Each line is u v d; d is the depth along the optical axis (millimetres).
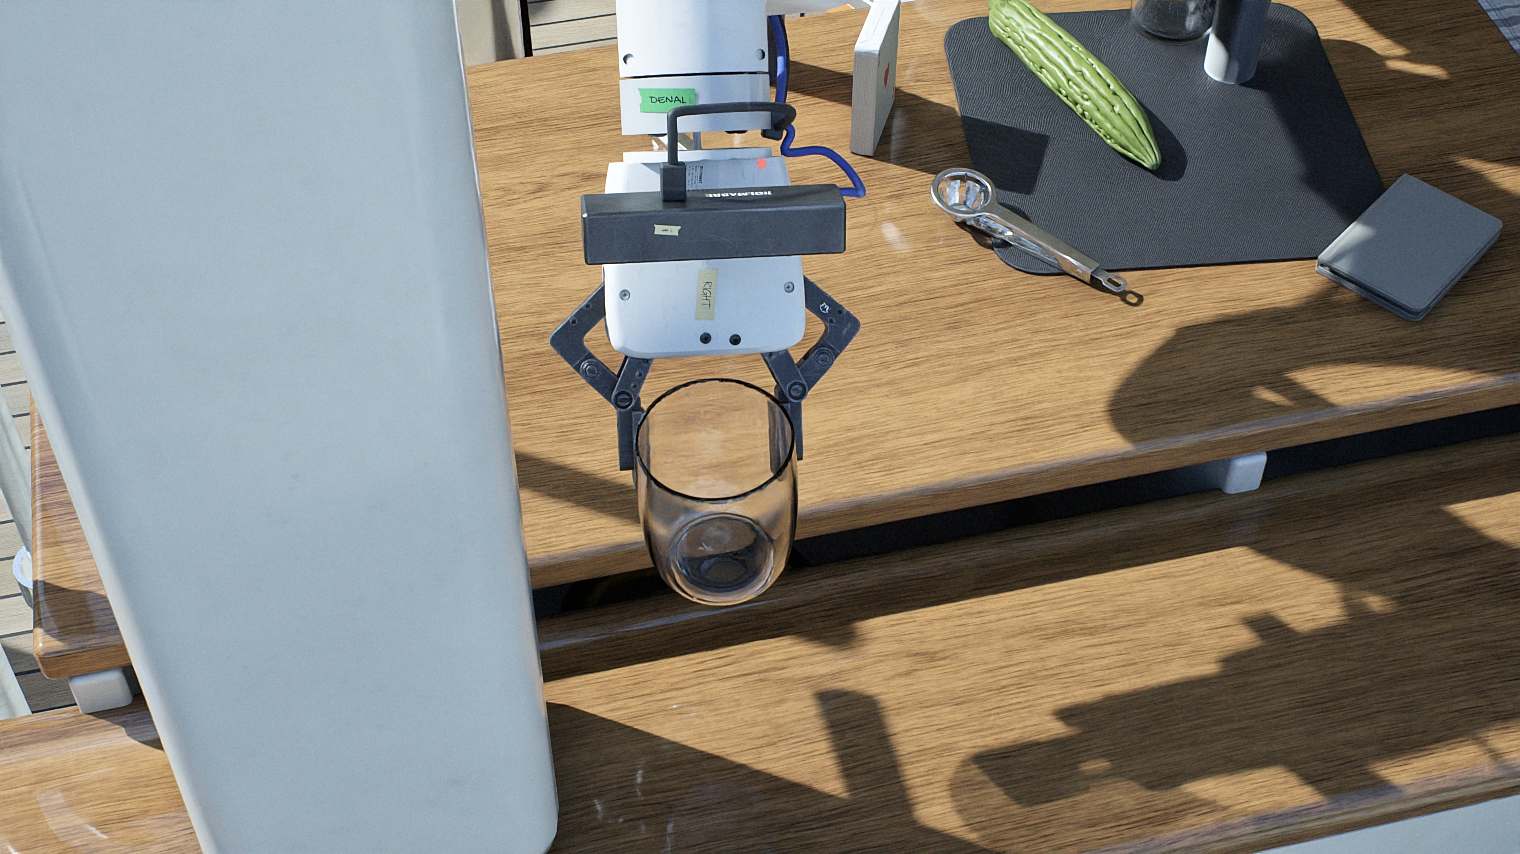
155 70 675
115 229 717
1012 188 1383
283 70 687
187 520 831
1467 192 1385
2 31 651
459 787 1013
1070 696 1186
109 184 703
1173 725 1173
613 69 1469
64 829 1126
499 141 1417
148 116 687
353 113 706
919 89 1455
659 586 1642
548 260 1338
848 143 1416
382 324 779
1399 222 1348
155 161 701
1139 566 1249
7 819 1130
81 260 724
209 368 775
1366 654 1207
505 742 998
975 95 1448
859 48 1345
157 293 743
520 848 1069
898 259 1340
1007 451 1230
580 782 1147
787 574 1246
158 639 884
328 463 827
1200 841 1129
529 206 1373
